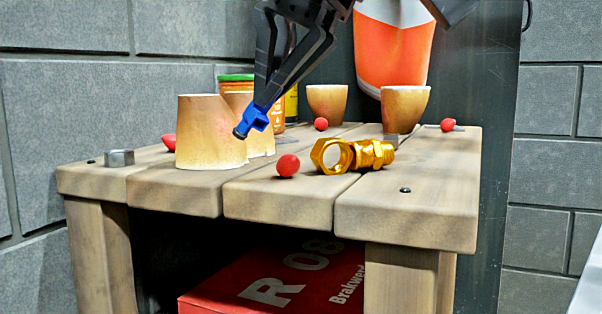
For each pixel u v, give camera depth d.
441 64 0.877
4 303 0.460
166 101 0.682
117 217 0.520
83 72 0.535
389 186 0.394
